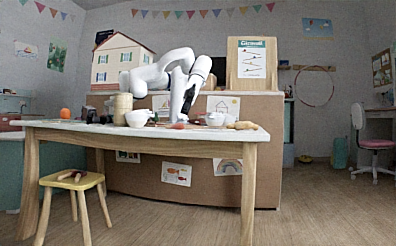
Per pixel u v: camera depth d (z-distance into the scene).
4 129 2.137
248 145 0.774
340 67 3.271
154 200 1.586
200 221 1.286
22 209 0.870
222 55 3.463
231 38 1.619
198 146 0.803
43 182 0.803
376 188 1.700
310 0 3.359
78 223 1.012
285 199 1.690
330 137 3.246
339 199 1.570
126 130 0.780
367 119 2.550
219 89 1.632
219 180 1.500
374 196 1.514
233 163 1.495
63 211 1.120
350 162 2.993
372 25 3.045
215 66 3.342
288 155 2.828
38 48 2.789
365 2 3.169
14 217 1.044
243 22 3.453
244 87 1.595
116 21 3.696
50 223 0.981
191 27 3.535
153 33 3.599
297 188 1.968
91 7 3.708
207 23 3.511
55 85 3.192
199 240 1.042
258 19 3.432
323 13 3.329
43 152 1.222
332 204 1.484
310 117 3.292
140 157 1.563
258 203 1.466
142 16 3.640
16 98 2.480
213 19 3.504
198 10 3.537
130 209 1.349
